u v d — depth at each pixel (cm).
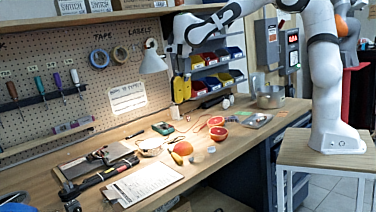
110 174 116.9
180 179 106.0
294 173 172.4
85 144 147.1
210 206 187.6
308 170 99.4
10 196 111.1
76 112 142.1
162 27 171.2
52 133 135.1
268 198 158.1
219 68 212.5
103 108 151.9
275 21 232.9
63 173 124.5
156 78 172.9
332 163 96.2
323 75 90.3
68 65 135.7
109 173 117.0
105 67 148.9
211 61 179.5
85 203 100.6
